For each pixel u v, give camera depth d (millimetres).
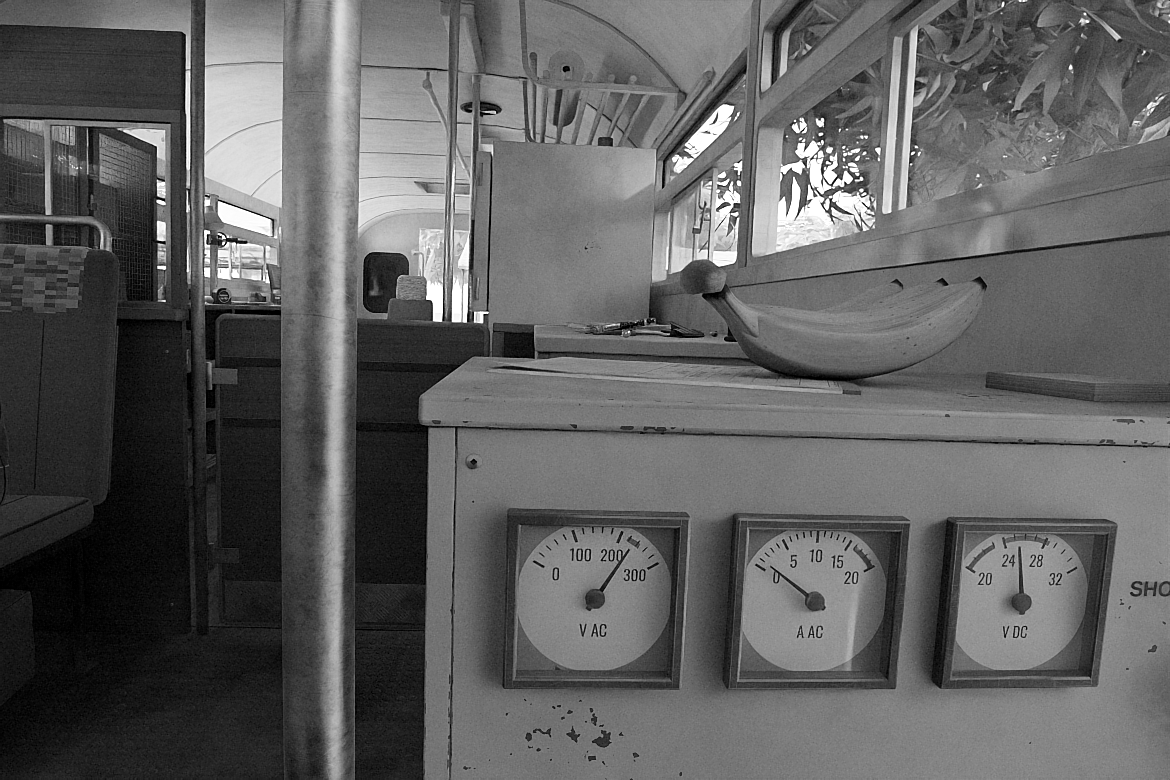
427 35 2852
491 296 2709
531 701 345
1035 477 350
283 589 338
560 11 2453
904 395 407
